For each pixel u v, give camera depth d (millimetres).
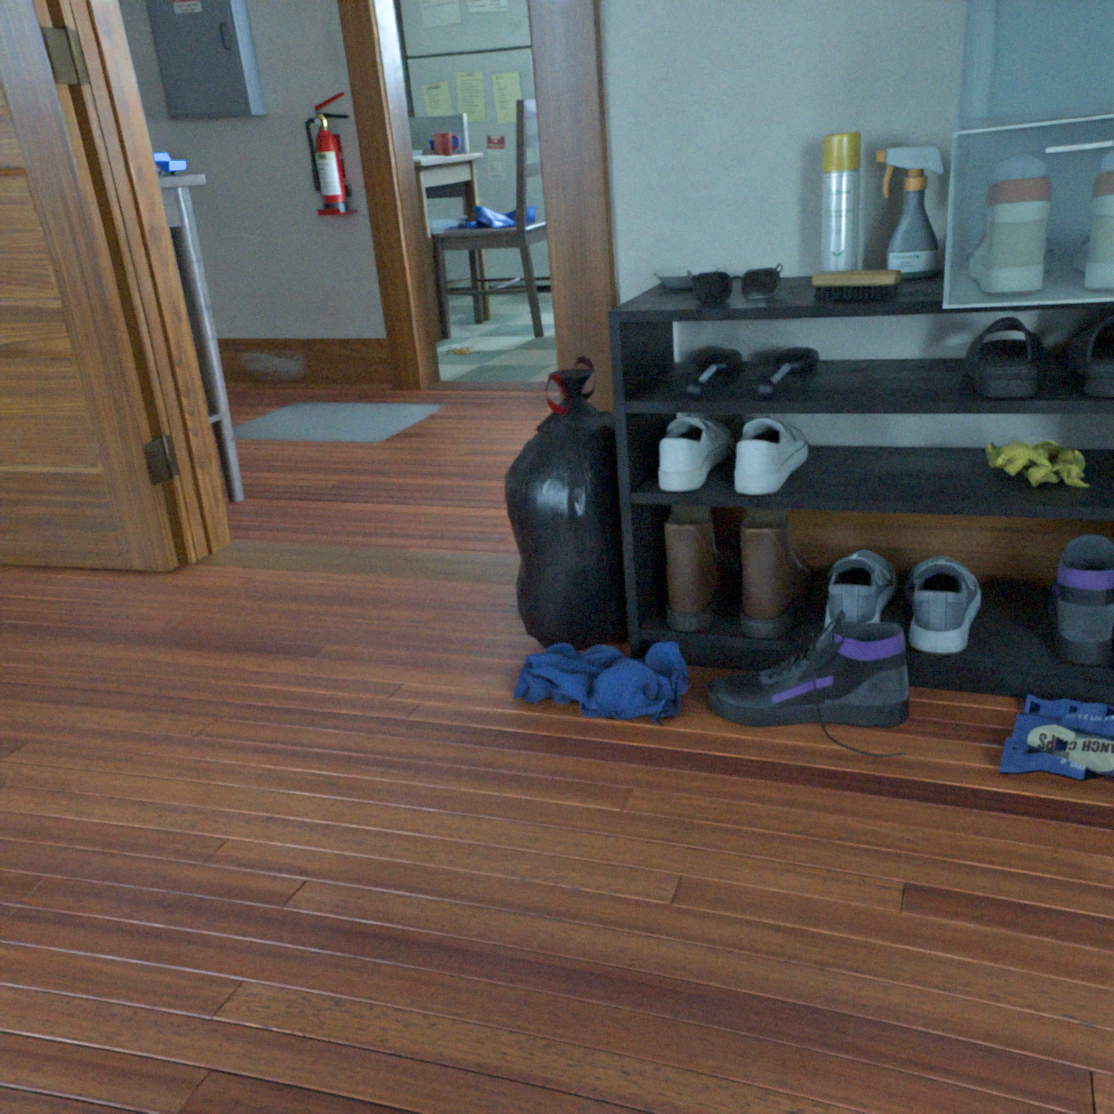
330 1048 1228
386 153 4001
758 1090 1135
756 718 1756
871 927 1334
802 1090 1133
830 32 1865
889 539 2085
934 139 1865
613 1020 1228
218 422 3015
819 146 1923
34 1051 1275
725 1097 1130
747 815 1550
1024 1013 1209
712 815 1555
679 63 1954
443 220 5381
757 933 1335
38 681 2129
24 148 2333
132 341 2492
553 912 1394
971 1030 1191
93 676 2129
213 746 1845
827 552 2131
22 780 1803
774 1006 1232
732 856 1470
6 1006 1343
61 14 2289
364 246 4166
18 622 2408
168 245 2537
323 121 3980
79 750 1873
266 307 4387
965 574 1959
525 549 1999
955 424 1997
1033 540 2003
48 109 2289
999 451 1766
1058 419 1942
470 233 5067
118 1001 1329
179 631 2292
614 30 1972
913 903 1368
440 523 2796
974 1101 1114
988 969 1266
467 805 1622
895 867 1431
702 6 1915
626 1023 1223
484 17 6072
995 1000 1226
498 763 1721
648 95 1986
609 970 1296
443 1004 1270
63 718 1983
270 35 4023
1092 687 1757
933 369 1865
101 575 2629
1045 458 1729
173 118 4152
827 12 1858
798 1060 1165
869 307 1660
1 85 2304
